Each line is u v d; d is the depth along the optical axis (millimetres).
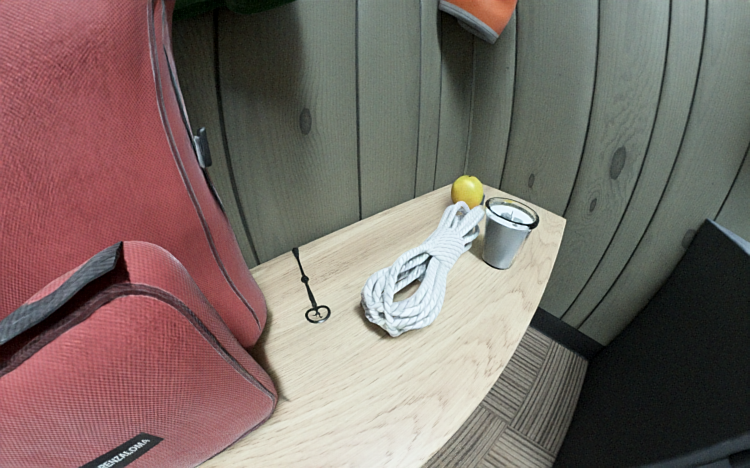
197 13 120
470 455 342
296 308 267
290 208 350
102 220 57
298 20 206
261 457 110
